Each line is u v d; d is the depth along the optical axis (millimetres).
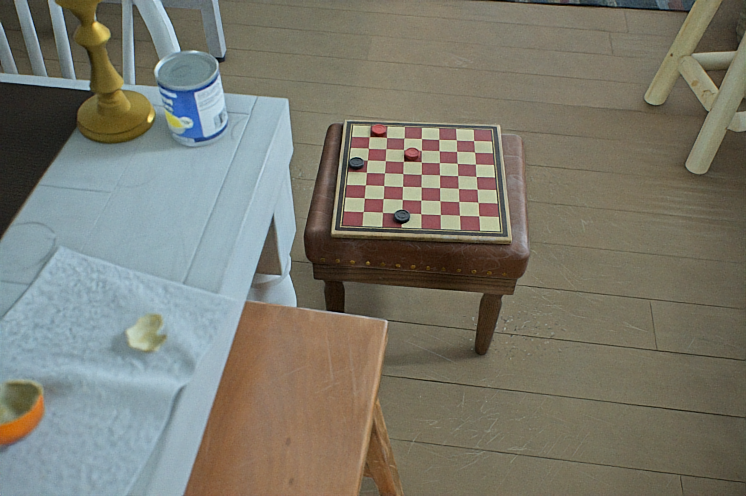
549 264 1690
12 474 556
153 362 625
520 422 1418
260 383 803
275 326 841
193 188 769
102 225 732
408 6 2443
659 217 1797
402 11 2421
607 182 1879
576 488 1331
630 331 1566
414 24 2369
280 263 946
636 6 2450
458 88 2140
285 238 953
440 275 1303
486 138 1399
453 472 1348
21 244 713
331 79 2161
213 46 2165
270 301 1030
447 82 2159
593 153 1954
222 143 818
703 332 1567
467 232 1233
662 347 1540
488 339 1471
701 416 1432
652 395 1462
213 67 782
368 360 817
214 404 788
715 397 1461
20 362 618
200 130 799
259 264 951
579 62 2238
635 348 1539
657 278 1666
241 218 741
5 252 706
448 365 1503
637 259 1704
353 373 809
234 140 822
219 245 716
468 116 2053
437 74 2186
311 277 1654
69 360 624
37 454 567
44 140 814
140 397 592
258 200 786
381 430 954
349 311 1591
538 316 1590
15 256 703
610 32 2353
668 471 1355
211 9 2071
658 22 2398
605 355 1524
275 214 881
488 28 2359
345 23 2367
